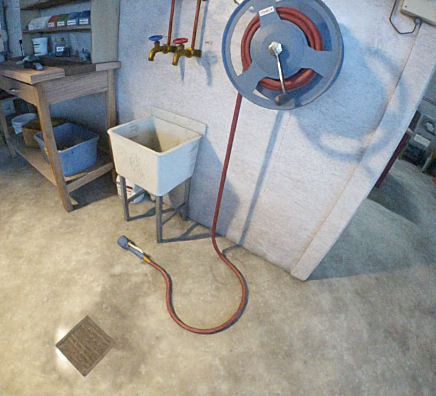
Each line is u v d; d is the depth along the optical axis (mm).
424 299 1227
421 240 1756
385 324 1069
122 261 1158
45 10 1223
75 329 833
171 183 1075
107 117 1318
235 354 892
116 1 908
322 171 906
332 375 844
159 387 737
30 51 1373
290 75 594
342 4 554
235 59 848
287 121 880
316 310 1112
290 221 1115
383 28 531
